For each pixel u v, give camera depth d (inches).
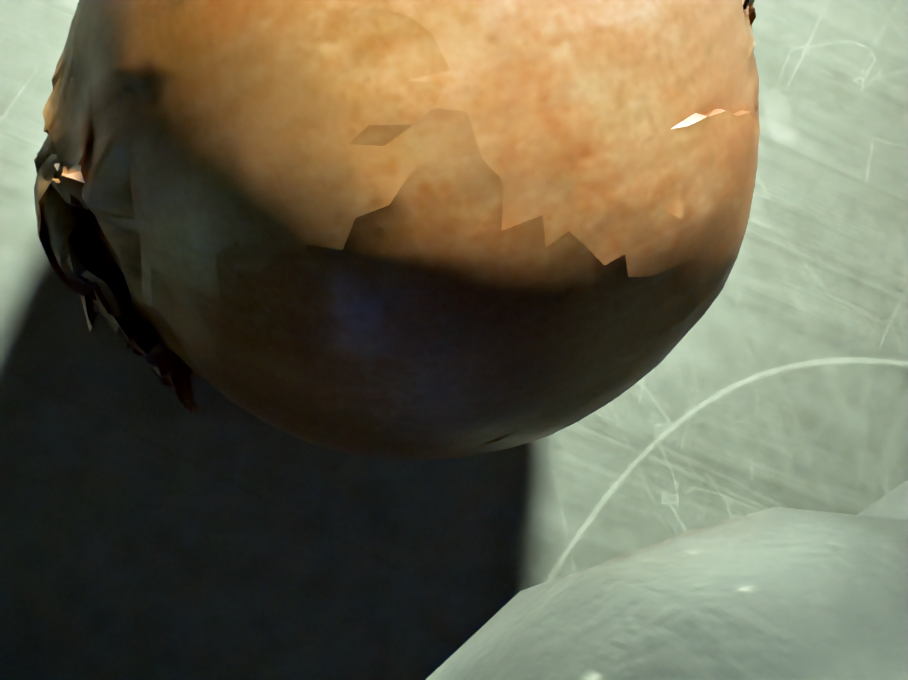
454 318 6.03
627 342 6.46
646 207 6.07
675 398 9.14
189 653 8.58
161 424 8.47
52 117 6.73
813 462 9.37
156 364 6.93
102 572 8.44
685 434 9.17
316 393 6.34
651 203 6.08
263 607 8.66
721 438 9.23
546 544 9.01
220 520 8.58
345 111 5.74
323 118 5.76
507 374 6.28
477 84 5.74
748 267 9.20
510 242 5.91
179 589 8.55
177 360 6.98
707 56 6.21
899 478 9.51
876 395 9.45
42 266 8.28
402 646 8.85
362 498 8.75
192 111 5.96
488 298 6.00
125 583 8.48
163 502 8.50
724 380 9.21
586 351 6.35
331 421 6.53
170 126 6.03
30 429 8.31
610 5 5.91
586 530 9.07
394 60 5.71
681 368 9.14
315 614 8.73
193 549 8.55
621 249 6.09
